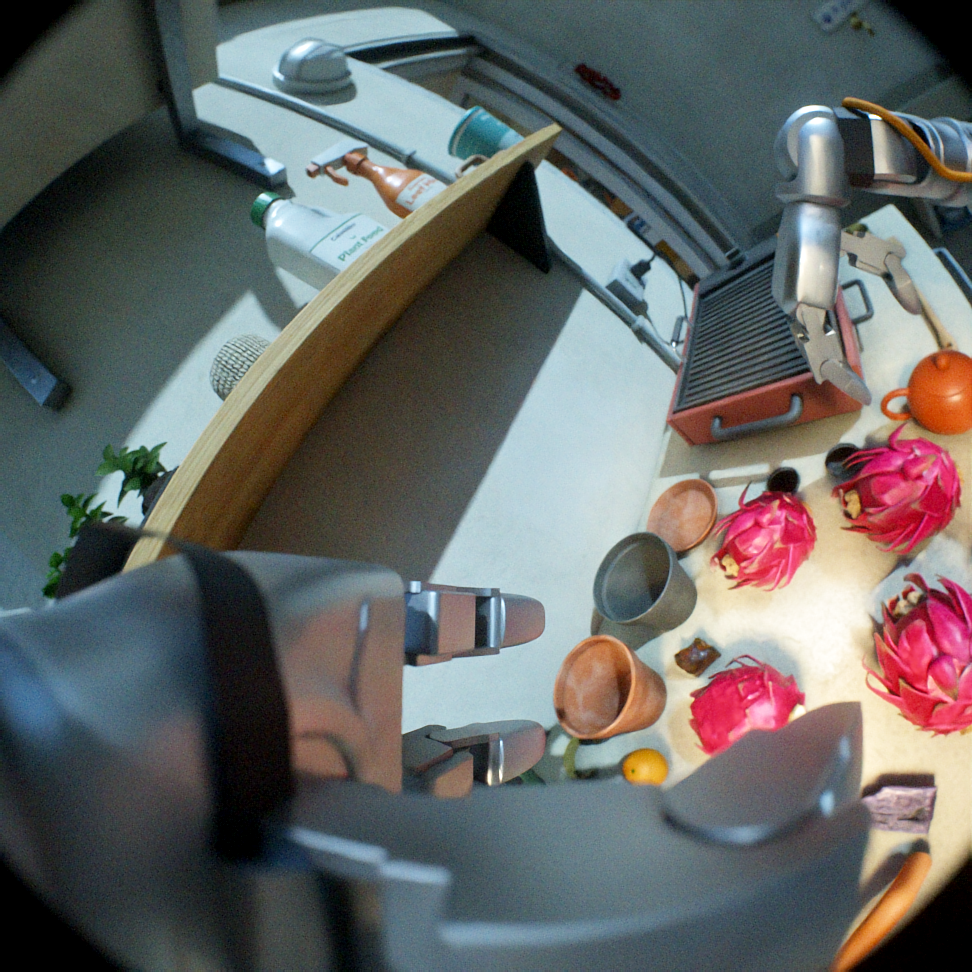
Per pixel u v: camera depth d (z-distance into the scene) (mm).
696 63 735
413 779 73
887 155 70
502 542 464
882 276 131
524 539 478
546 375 540
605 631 475
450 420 463
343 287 240
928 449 141
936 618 95
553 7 728
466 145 442
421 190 361
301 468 379
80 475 258
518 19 830
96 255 274
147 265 313
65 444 251
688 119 1000
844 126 77
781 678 187
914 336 210
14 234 188
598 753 342
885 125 58
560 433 531
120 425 289
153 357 314
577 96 938
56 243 237
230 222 370
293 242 284
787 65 519
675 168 1079
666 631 383
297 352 222
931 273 185
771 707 169
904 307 124
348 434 407
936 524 132
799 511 252
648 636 403
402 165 505
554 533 499
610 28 746
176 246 333
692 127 1026
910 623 115
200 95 346
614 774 303
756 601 298
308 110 429
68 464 251
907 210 641
